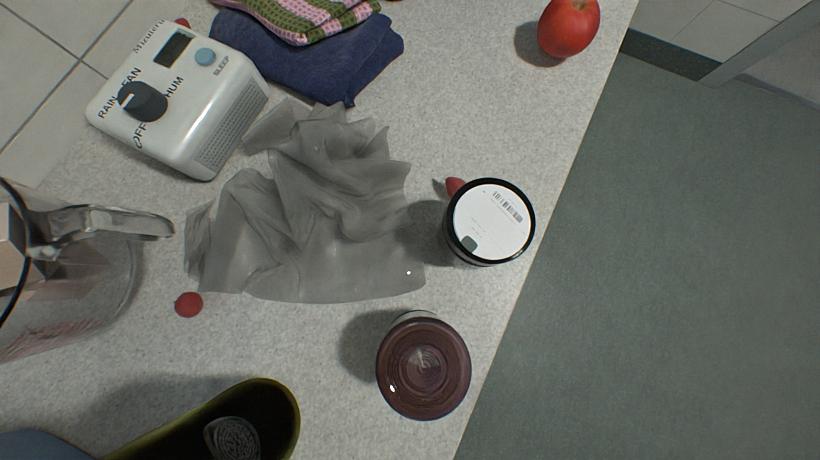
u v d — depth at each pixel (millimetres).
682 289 1136
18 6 253
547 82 345
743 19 1076
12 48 260
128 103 246
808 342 1096
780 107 1305
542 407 1047
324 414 270
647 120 1290
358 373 277
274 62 321
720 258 1162
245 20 328
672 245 1172
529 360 1080
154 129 260
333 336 284
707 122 1289
